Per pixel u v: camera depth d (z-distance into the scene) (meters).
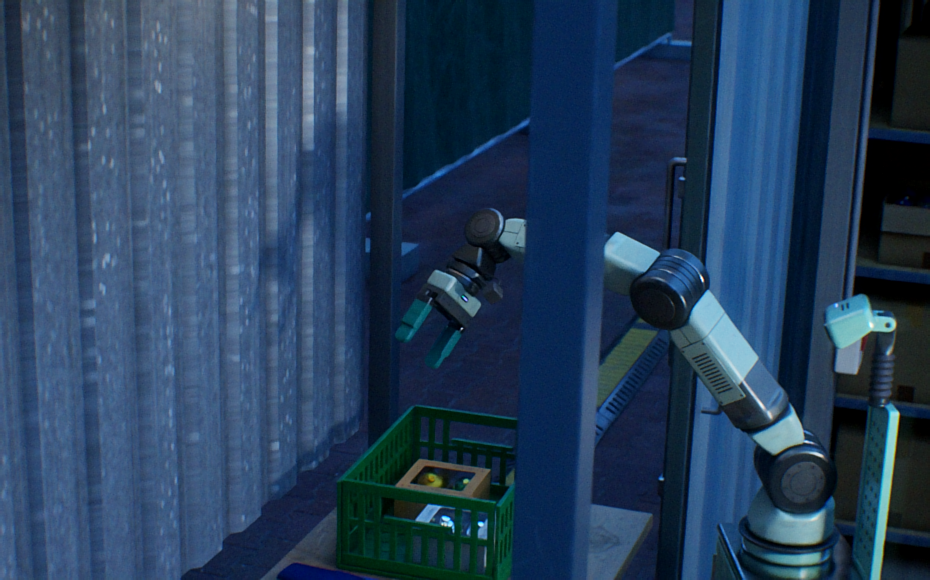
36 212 2.202
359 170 3.250
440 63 8.664
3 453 2.195
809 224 4.389
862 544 2.658
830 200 3.028
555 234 1.229
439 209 9.006
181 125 2.576
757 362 2.657
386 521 2.952
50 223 2.237
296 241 3.045
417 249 7.827
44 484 2.300
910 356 4.801
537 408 1.271
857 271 4.741
